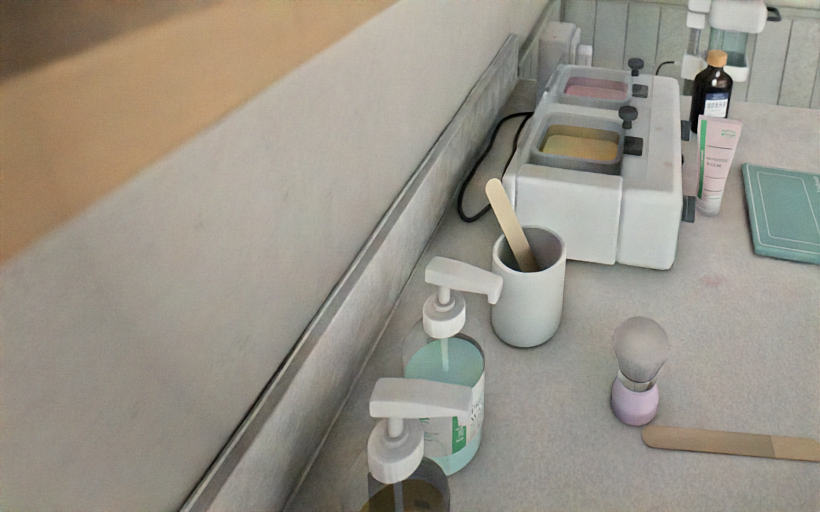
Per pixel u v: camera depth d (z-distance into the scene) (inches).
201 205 12.57
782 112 41.92
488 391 19.79
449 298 16.50
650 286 24.91
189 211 12.23
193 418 12.97
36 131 2.99
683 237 28.09
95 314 10.22
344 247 19.51
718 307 24.08
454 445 16.76
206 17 4.11
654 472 17.69
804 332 23.19
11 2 3.89
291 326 16.68
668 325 23.01
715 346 22.23
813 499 17.30
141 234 11.04
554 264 21.13
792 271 26.44
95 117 3.32
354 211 19.99
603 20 67.91
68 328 9.73
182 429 12.66
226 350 13.88
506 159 33.38
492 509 16.42
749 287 25.29
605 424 19.00
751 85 68.73
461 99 31.75
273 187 15.14
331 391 18.21
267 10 4.78
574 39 38.62
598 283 24.84
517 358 21.08
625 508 16.69
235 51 4.44
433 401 12.49
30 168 2.98
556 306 21.65
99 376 10.42
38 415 9.35
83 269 9.90
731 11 50.91
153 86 3.71
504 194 22.46
